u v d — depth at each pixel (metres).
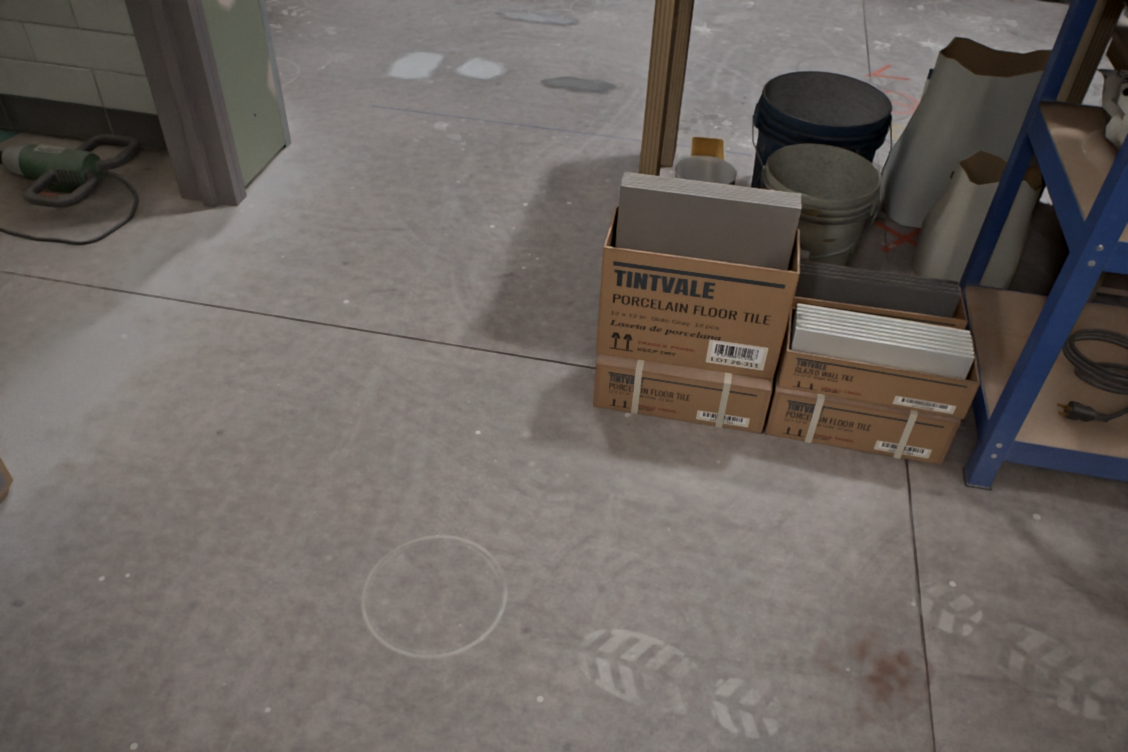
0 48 2.272
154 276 1.990
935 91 2.063
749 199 1.512
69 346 1.809
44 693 1.266
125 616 1.360
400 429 1.669
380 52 2.915
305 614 1.373
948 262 2.007
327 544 1.471
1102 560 1.499
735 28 3.166
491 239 2.141
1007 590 1.449
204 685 1.283
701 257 1.582
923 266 2.045
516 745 1.233
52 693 1.266
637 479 1.597
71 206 2.186
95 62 2.241
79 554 1.440
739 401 1.647
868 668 1.337
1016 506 1.580
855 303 1.731
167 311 1.901
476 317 1.921
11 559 1.429
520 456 1.629
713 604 1.411
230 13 2.065
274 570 1.430
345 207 2.224
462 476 1.589
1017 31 3.234
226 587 1.404
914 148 2.127
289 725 1.243
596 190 2.323
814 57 3.002
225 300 1.935
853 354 1.593
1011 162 1.660
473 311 1.936
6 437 1.621
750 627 1.382
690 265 1.509
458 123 2.570
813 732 1.261
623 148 2.494
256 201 2.230
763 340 1.582
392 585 1.417
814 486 1.599
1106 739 1.268
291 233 2.132
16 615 1.355
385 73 2.799
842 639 1.372
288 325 1.880
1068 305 1.339
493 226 2.183
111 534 1.471
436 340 1.860
